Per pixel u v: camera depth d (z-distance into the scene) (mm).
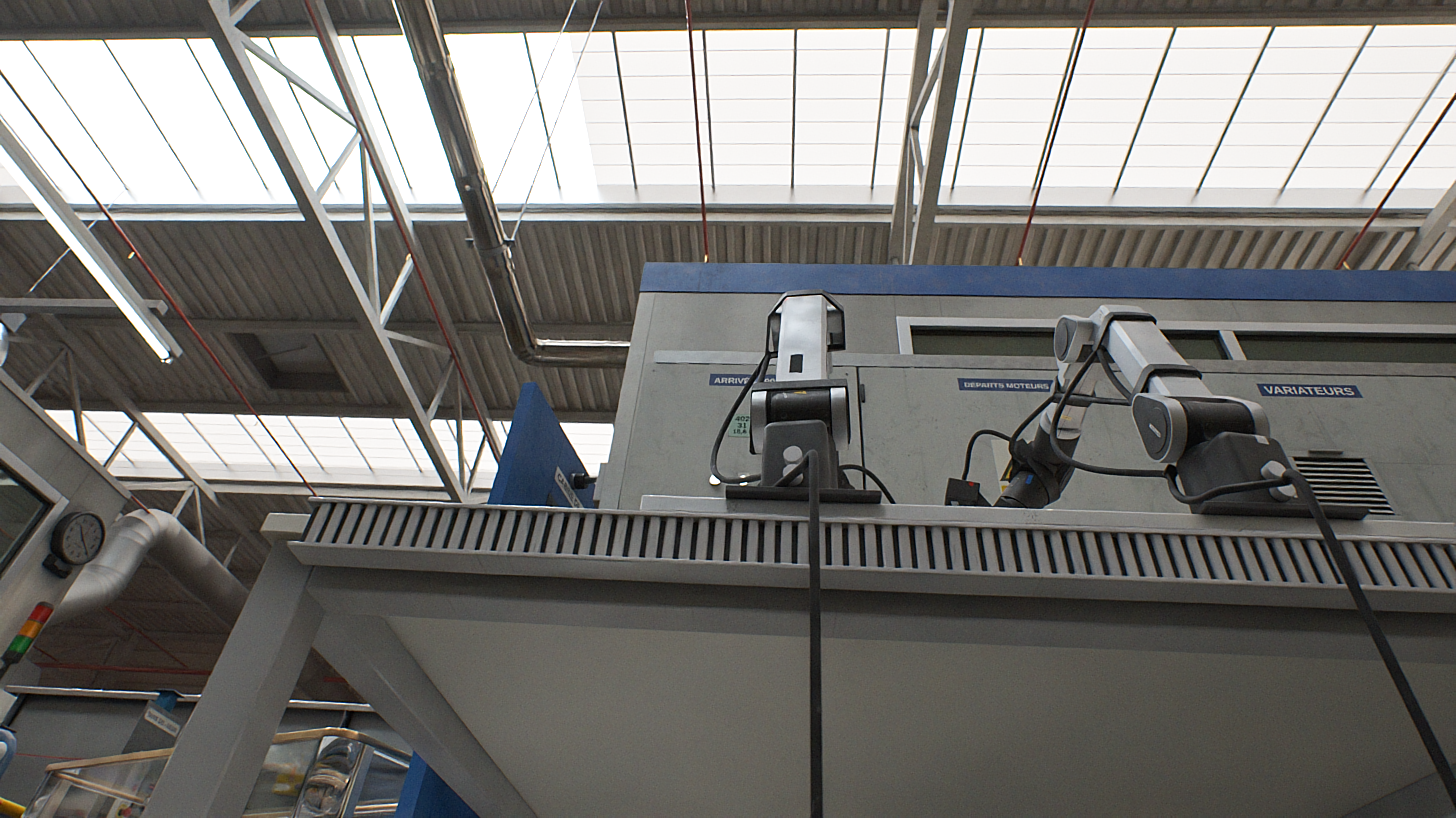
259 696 581
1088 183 10559
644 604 619
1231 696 785
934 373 2255
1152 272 3077
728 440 2131
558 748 1033
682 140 10475
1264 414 755
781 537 609
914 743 937
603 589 628
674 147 10560
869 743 946
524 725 974
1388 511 1883
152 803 533
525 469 2350
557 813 1286
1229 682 761
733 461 2085
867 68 9588
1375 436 2050
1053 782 1016
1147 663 740
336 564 631
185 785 540
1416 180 10213
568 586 630
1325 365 2352
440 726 908
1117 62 9329
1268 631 590
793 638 743
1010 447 1142
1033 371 2244
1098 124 9926
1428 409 2100
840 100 9918
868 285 3092
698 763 1043
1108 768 965
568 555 602
